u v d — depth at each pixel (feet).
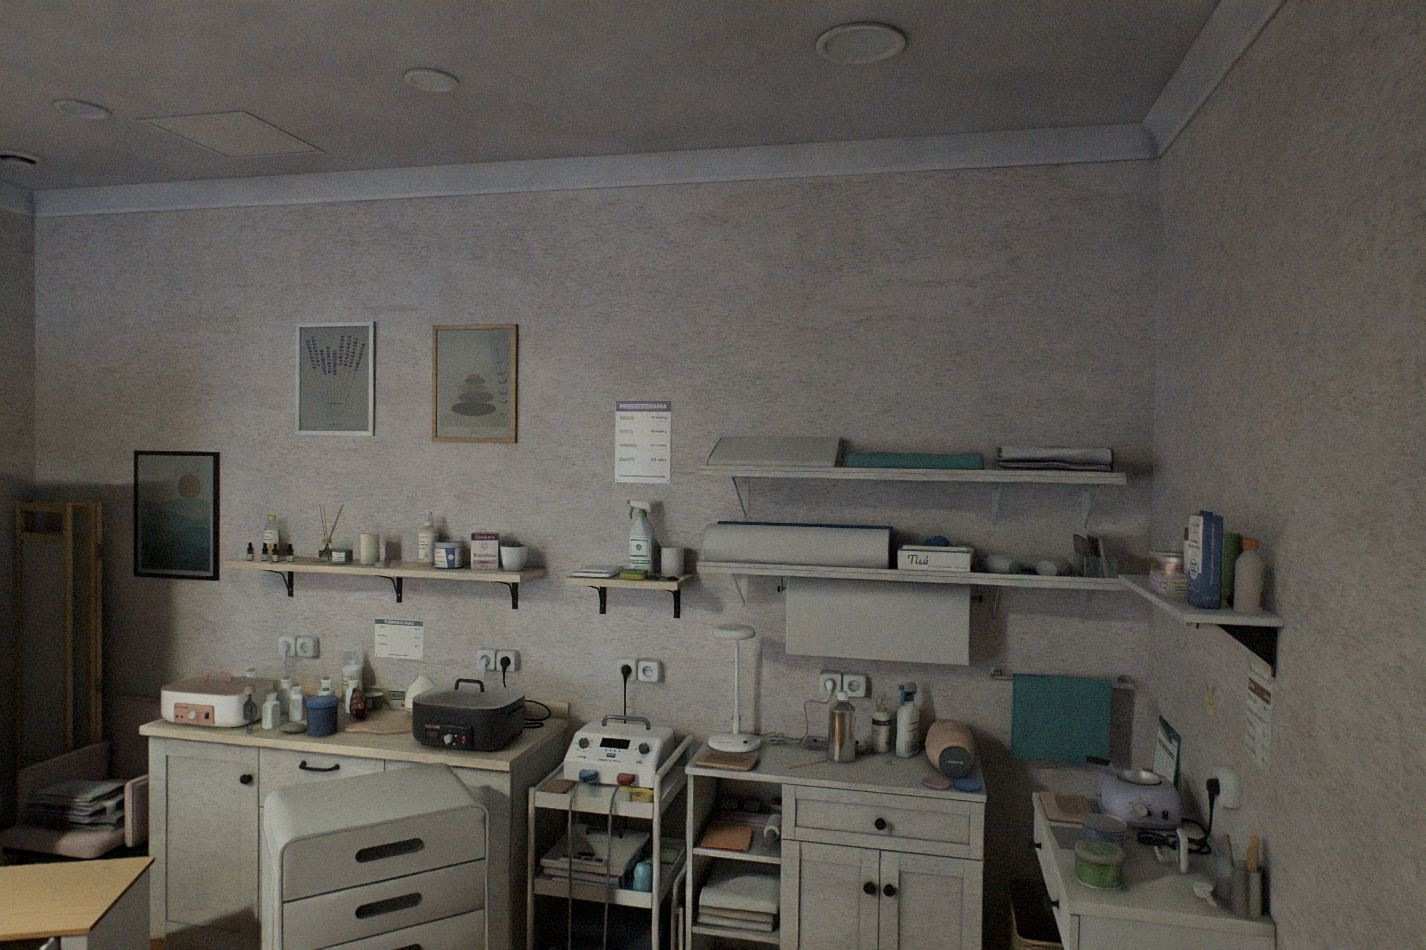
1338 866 5.180
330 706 10.194
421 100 9.001
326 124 9.710
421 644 11.468
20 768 12.231
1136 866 6.878
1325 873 5.343
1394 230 4.694
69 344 12.587
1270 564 6.279
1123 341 9.598
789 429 10.397
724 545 9.642
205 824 10.448
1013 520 9.875
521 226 11.077
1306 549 5.695
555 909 9.905
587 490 10.950
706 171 10.489
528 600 11.144
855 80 8.369
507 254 11.124
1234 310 7.115
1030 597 9.851
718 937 10.618
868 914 9.004
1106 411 9.648
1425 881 4.292
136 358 12.347
